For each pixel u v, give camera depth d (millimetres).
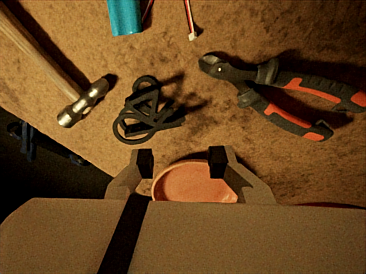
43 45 242
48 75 243
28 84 278
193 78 235
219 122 264
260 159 287
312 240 68
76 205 97
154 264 71
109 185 112
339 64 205
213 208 82
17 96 293
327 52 200
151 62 232
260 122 254
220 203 84
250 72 209
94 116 292
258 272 64
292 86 203
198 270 67
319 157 270
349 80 212
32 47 226
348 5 179
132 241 75
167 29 210
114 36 222
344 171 276
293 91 226
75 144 332
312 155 270
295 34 195
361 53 197
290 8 185
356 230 68
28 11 223
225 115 256
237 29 200
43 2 215
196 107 256
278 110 219
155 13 203
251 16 192
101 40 227
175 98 254
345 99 198
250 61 214
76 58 245
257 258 67
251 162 293
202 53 218
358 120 234
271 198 88
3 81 282
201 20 200
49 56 236
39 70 263
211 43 210
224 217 78
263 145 273
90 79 258
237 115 253
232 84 223
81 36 228
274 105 219
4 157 1748
